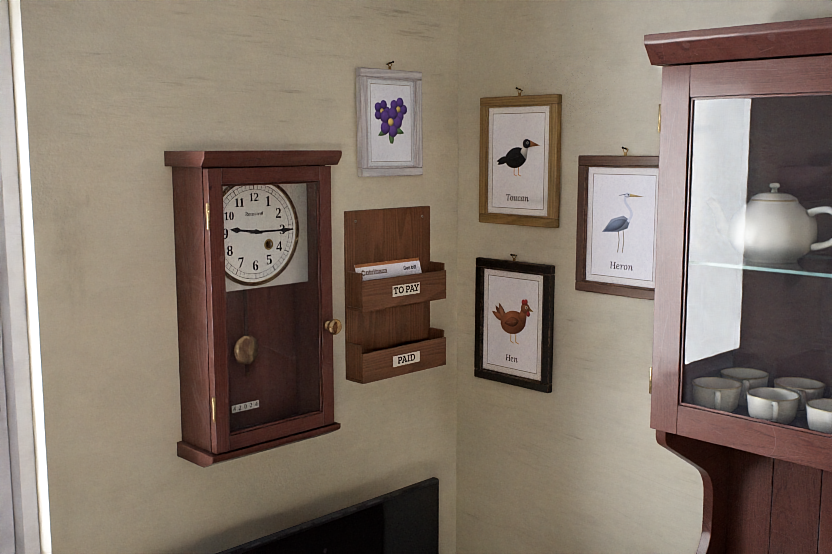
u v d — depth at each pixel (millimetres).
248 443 1887
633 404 2115
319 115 2095
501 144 2298
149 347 1855
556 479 2294
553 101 2167
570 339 2223
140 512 1877
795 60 1479
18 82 1653
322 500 2212
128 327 1819
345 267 2185
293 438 1959
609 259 2106
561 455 2276
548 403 2289
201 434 1867
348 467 2260
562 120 2178
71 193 1713
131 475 1854
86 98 1716
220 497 2008
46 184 1679
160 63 1812
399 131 2251
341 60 2124
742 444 1606
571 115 2159
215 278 1794
